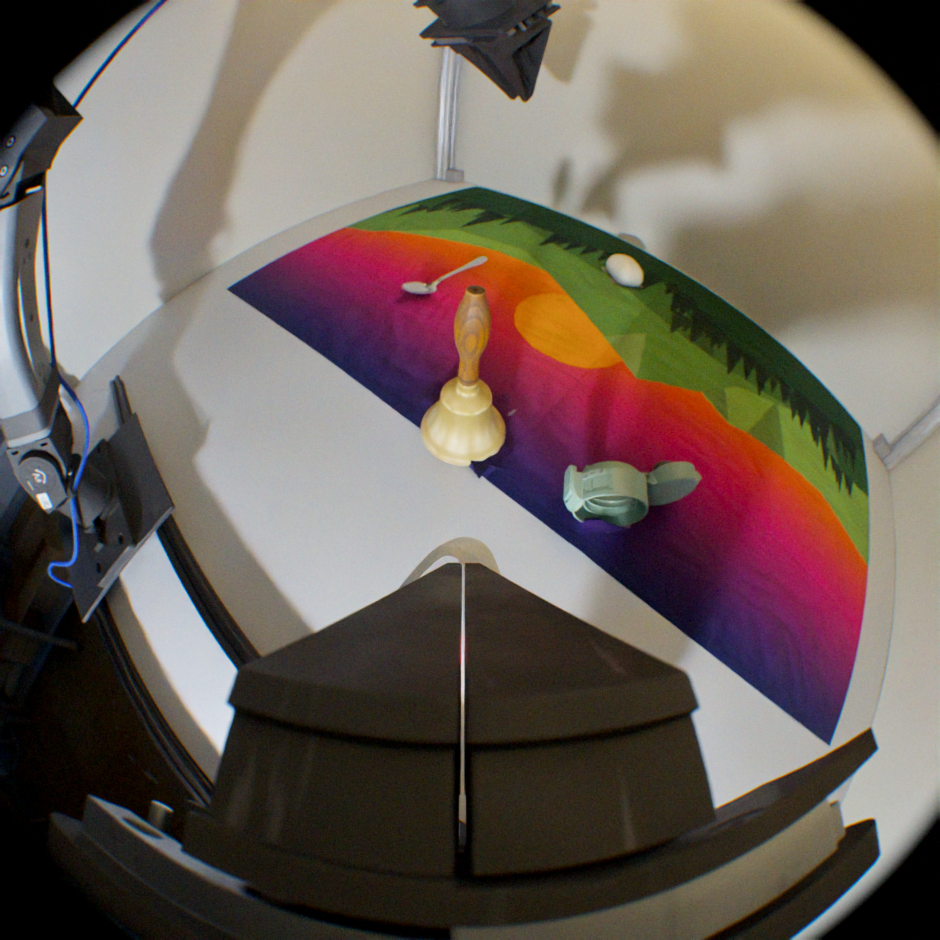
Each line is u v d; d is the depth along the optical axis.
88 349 0.356
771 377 0.467
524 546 0.300
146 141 0.196
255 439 0.331
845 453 0.409
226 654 0.213
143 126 0.166
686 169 0.430
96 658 0.762
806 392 0.471
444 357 0.398
